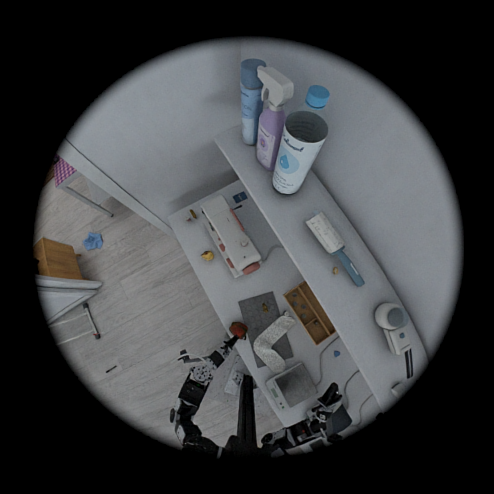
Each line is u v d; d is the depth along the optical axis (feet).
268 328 3.025
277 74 1.049
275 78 1.038
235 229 2.435
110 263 5.717
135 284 5.589
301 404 2.794
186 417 2.055
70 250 5.199
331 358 2.954
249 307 3.113
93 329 5.176
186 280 5.632
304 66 1.211
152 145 2.310
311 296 2.947
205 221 3.170
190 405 2.055
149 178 2.803
